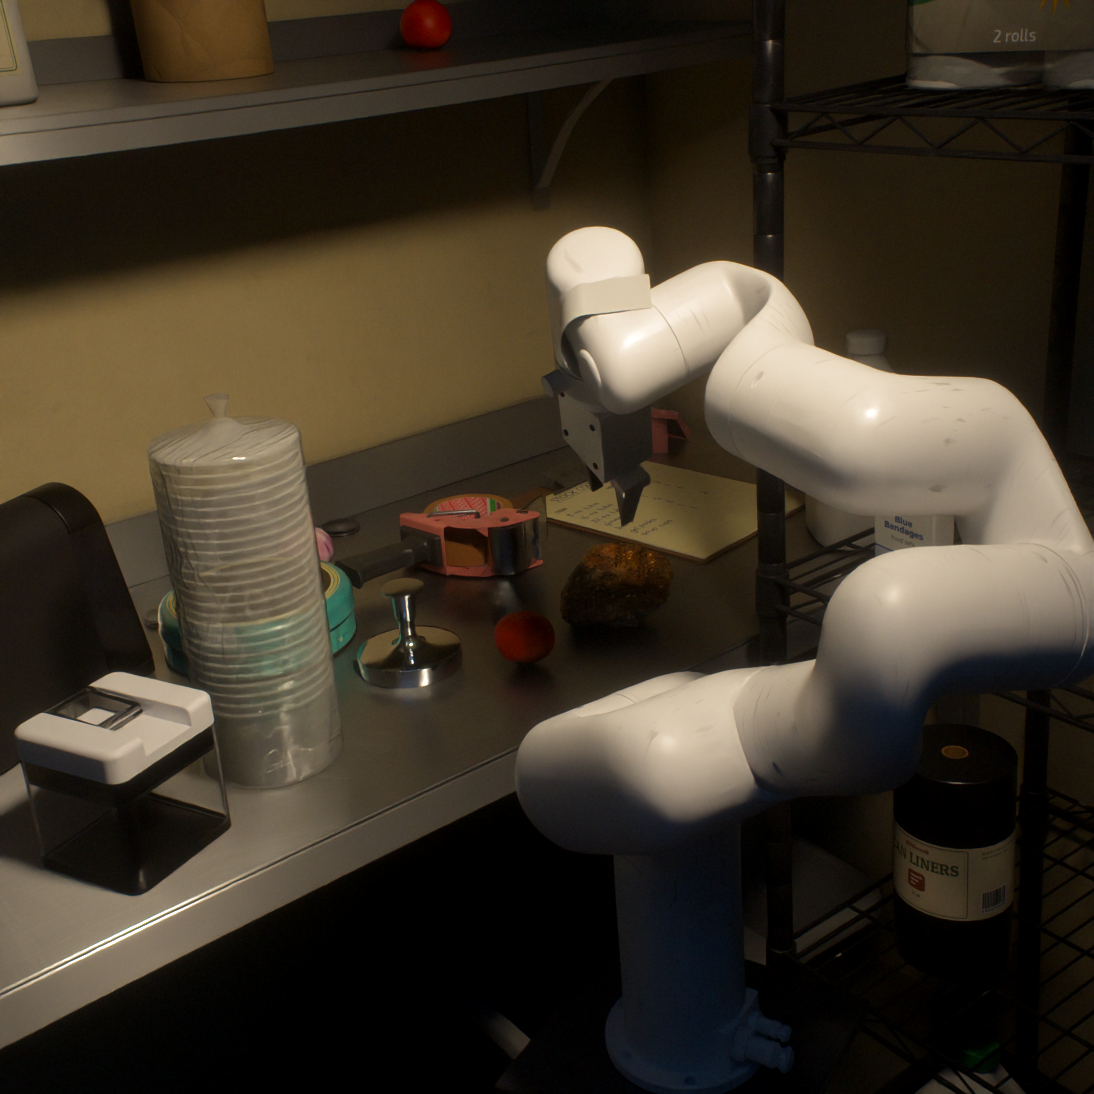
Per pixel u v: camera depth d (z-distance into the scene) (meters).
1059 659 0.822
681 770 0.901
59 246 1.533
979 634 0.789
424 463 1.862
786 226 1.827
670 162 1.954
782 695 0.895
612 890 2.109
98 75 1.510
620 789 0.919
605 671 1.386
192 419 1.670
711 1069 1.135
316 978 1.996
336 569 1.521
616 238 1.111
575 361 1.124
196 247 1.622
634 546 1.500
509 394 1.941
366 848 1.196
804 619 1.326
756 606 1.365
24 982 1.039
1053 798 1.767
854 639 0.784
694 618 1.478
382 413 1.825
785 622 1.368
